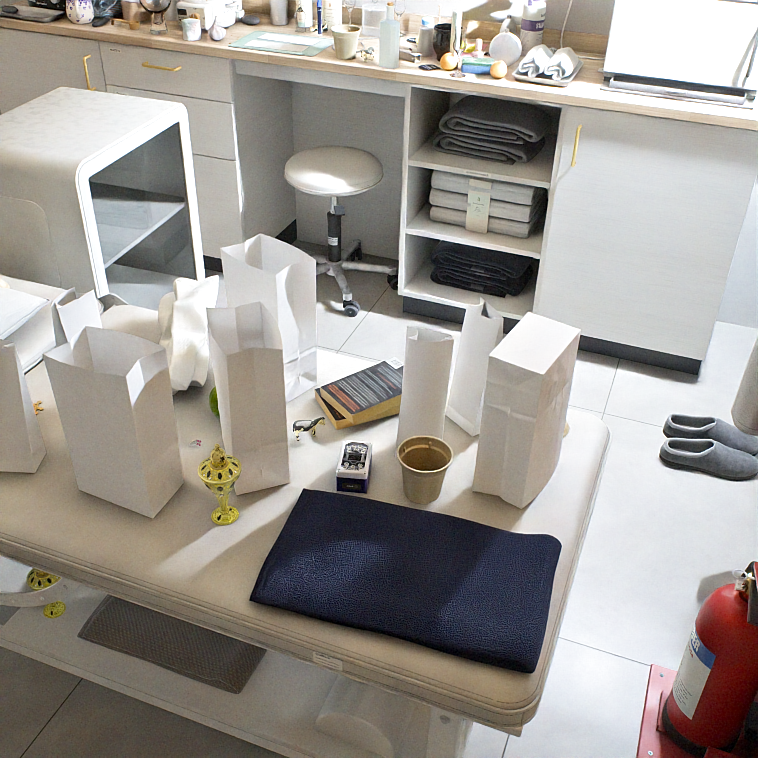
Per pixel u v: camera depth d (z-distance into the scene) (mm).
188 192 2496
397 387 1660
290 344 1625
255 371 1357
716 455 2462
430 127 2946
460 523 1397
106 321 1921
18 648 1741
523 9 2727
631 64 2479
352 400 1625
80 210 2040
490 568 1325
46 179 2022
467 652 1208
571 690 1902
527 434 1366
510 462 1419
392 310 3196
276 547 1354
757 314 3113
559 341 1365
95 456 1392
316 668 1686
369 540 1367
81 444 1391
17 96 3208
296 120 3341
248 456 1434
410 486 1445
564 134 2550
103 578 1368
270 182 3291
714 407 2753
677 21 2377
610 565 2201
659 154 2482
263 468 1459
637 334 2813
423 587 1292
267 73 2835
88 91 2413
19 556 1426
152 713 1836
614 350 2955
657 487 2443
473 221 2908
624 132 2484
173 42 2844
